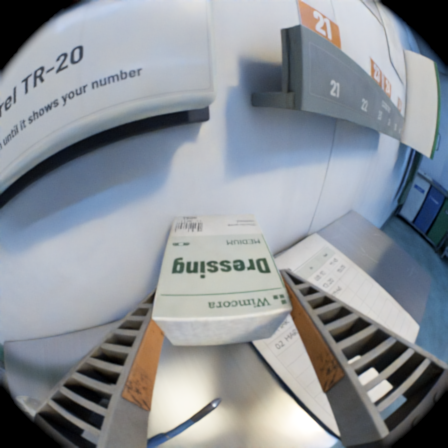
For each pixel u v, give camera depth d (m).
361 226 0.321
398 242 1.370
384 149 0.306
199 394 0.124
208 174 0.139
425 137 0.240
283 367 0.135
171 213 0.144
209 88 0.053
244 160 0.146
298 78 0.065
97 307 0.161
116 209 0.116
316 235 0.287
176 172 0.124
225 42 0.072
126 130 0.077
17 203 0.059
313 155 0.185
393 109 0.125
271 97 0.091
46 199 0.077
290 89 0.076
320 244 0.269
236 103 0.110
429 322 0.551
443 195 0.852
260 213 0.200
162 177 0.121
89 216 0.106
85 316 0.158
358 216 0.350
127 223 0.128
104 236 0.122
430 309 0.635
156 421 0.089
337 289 0.200
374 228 0.313
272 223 0.225
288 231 0.259
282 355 0.146
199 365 0.152
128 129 0.077
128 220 0.127
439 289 0.717
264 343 0.159
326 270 0.227
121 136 0.078
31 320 0.105
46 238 0.090
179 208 0.145
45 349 0.113
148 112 0.052
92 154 0.084
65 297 0.128
